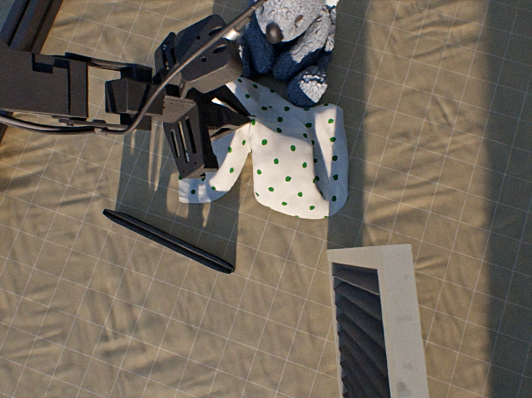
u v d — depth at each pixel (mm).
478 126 517
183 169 360
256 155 452
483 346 478
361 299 343
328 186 510
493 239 496
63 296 510
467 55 532
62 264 516
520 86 523
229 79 289
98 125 296
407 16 544
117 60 554
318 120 497
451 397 471
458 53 533
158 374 490
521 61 528
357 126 525
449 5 544
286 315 494
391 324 229
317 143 509
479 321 482
